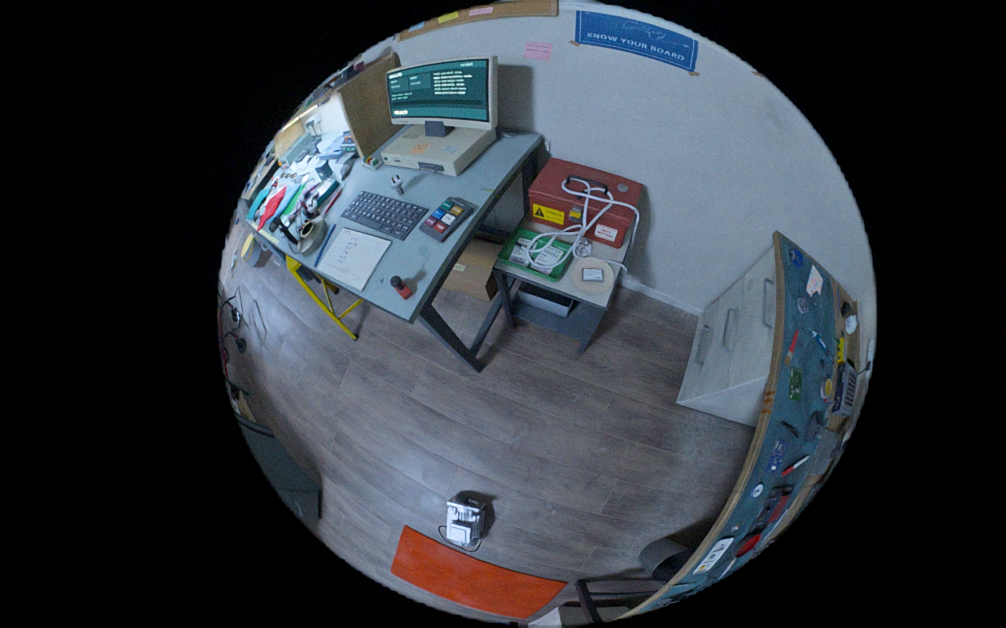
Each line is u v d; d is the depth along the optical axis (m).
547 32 0.435
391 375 1.307
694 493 1.109
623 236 0.867
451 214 0.671
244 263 1.576
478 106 0.605
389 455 1.158
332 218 0.703
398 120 0.706
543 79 0.627
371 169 0.779
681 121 0.602
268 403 1.153
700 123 0.575
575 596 0.851
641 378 1.334
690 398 1.086
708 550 0.388
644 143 0.736
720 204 0.806
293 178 0.830
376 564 0.811
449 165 0.697
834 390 0.526
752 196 0.700
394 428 1.212
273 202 0.746
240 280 1.502
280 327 1.362
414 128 0.769
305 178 0.793
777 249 0.708
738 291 0.998
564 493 1.134
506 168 0.756
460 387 1.302
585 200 0.810
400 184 0.679
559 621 0.503
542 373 1.337
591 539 1.035
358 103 0.572
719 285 1.176
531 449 1.210
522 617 0.706
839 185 0.354
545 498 1.124
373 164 0.757
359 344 1.355
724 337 0.930
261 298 1.435
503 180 0.746
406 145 0.727
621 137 0.750
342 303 1.436
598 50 0.469
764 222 0.757
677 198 0.879
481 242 1.380
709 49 0.281
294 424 1.141
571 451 1.210
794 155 0.451
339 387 1.263
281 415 1.143
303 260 0.649
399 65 0.583
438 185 0.733
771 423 0.511
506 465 1.179
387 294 0.612
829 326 0.605
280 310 1.406
